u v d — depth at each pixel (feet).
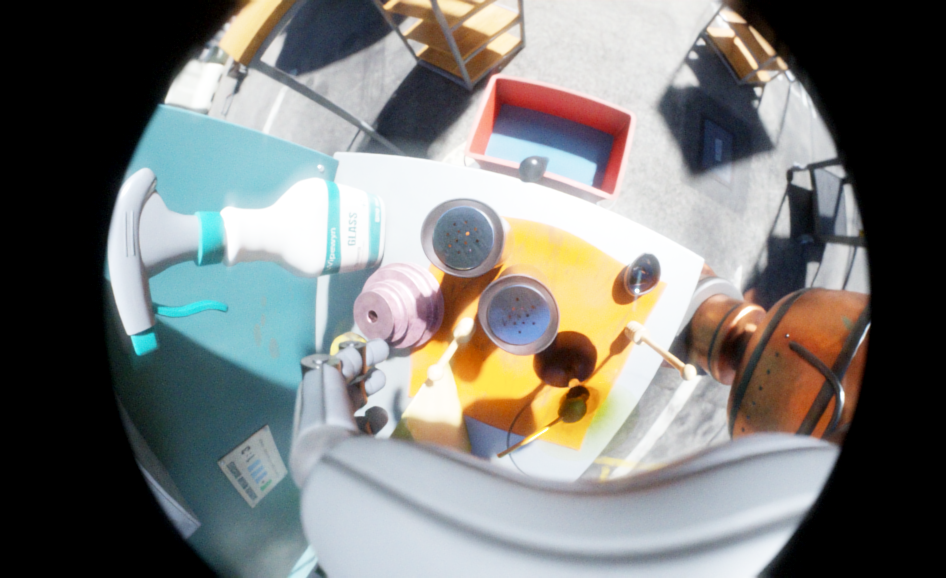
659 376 3.731
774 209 2.369
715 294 1.440
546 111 1.449
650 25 1.920
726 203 2.719
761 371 0.605
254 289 0.598
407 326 0.755
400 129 3.488
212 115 4.162
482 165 1.597
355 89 3.353
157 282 0.228
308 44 3.029
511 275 0.431
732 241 2.855
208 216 0.225
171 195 0.209
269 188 0.525
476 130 1.331
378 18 2.715
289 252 0.438
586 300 0.756
